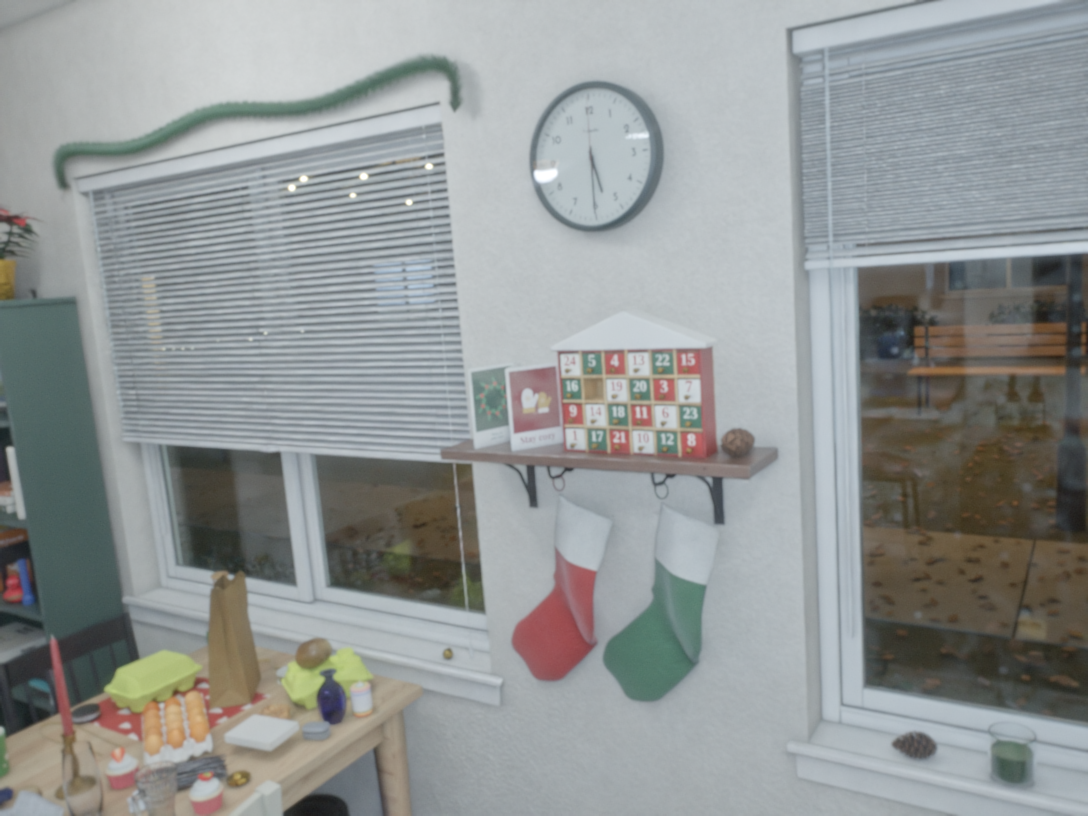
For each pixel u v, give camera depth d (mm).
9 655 3138
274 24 2265
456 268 2094
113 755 1950
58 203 2890
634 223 1836
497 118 1966
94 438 2969
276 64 2285
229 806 1845
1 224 3088
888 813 1764
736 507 1824
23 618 3429
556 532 1995
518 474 2101
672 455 1740
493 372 1986
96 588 2984
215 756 1963
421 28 2031
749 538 1820
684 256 1791
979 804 1656
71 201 2850
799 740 1838
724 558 1857
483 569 2207
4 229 3083
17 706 3453
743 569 1839
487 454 1924
